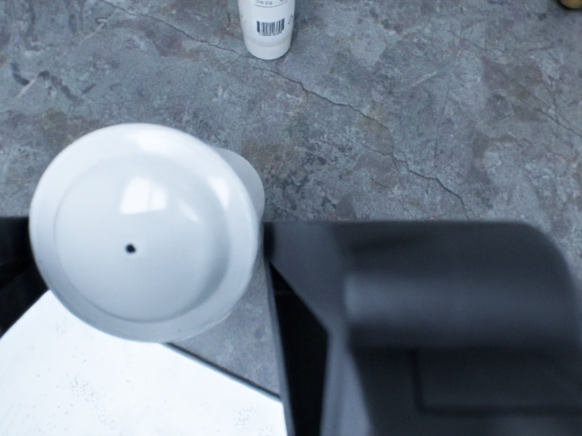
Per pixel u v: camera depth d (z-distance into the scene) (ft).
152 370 0.808
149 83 0.997
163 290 0.238
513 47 1.103
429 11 1.113
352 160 0.986
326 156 0.984
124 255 0.231
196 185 0.238
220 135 0.977
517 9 1.136
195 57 1.024
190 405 0.797
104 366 0.804
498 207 0.984
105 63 1.001
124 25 1.032
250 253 0.255
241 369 0.849
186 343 0.853
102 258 0.231
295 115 1.005
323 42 1.064
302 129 0.997
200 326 0.265
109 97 0.980
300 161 0.975
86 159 0.240
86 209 0.228
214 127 0.981
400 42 1.081
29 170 0.921
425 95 1.047
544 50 1.108
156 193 0.227
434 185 0.986
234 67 1.026
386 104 1.032
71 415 0.778
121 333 0.265
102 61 1.002
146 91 0.991
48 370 0.795
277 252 0.224
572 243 0.974
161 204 0.228
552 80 1.086
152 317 0.247
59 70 0.987
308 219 0.941
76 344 0.810
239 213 0.250
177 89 0.999
